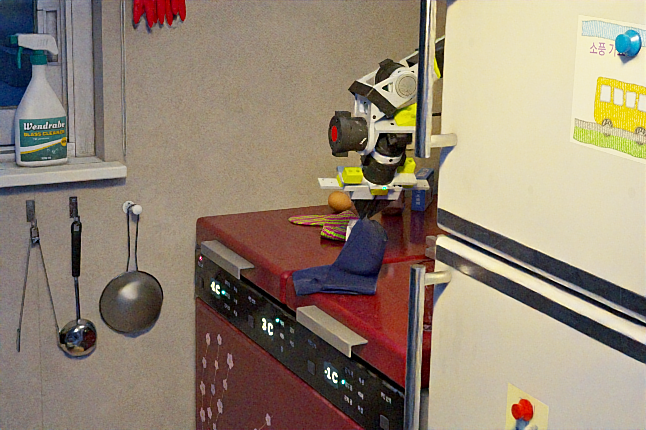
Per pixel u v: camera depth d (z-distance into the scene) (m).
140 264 2.806
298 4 2.830
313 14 2.852
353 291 2.260
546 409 1.631
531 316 1.643
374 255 2.285
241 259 2.541
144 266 2.812
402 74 2.131
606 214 1.489
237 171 2.858
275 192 2.912
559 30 1.536
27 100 2.619
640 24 1.406
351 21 2.897
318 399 2.293
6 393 2.738
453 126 1.769
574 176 1.536
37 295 2.718
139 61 2.699
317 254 2.511
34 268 2.702
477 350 1.766
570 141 1.536
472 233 1.747
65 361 2.781
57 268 2.724
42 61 2.614
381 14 2.927
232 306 2.626
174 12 2.655
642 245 1.437
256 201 2.896
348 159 2.976
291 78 2.864
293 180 2.925
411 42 2.979
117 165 2.680
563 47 1.533
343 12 2.883
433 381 1.881
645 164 1.420
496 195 1.689
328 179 2.244
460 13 1.727
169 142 2.771
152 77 2.720
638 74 1.416
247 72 2.814
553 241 1.586
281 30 2.826
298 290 2.288
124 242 2.778
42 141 2.639
